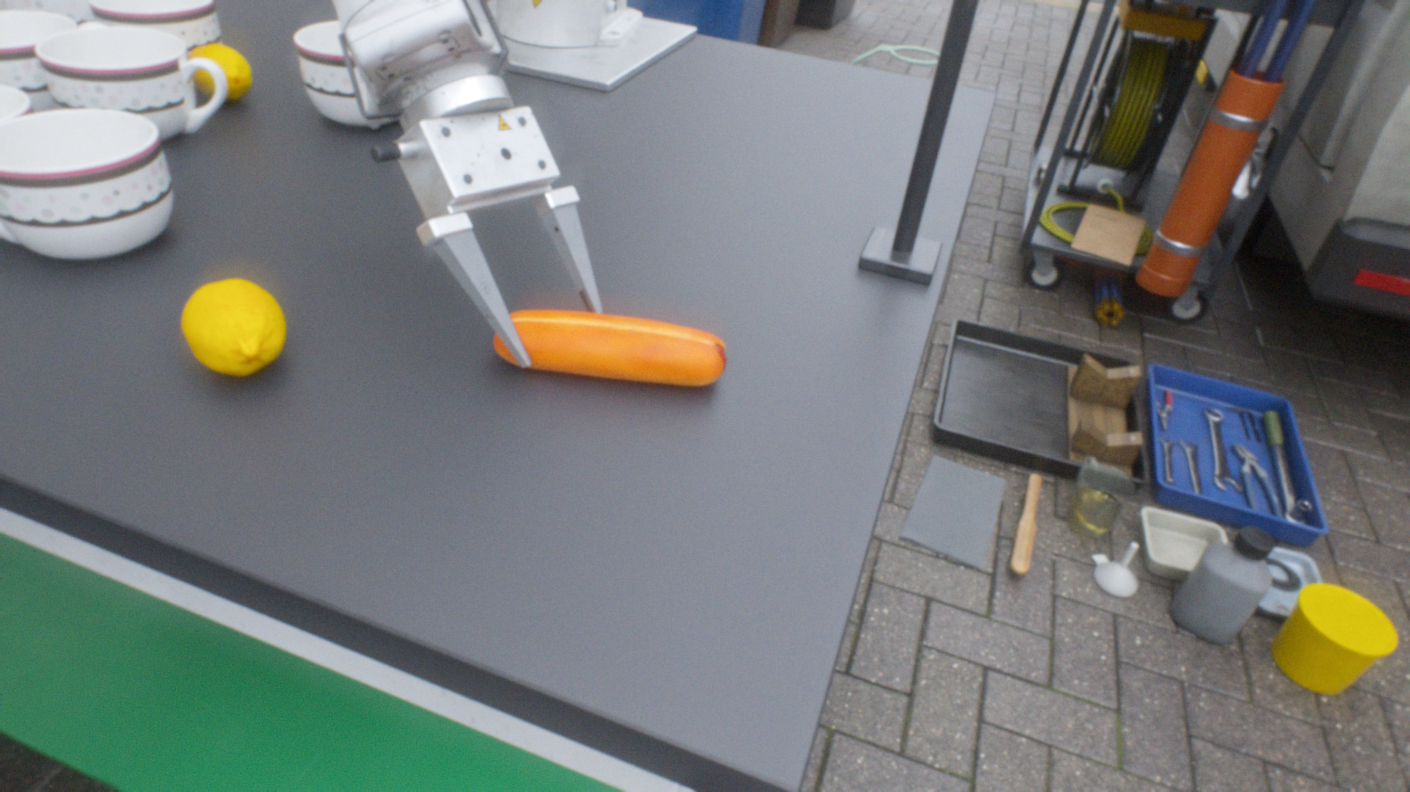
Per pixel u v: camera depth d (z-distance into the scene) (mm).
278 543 419
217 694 933
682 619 405
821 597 423
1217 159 1883
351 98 804
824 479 492
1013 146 3245
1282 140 1918
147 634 984
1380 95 1670
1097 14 5284
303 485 452
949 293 2285
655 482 478
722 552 441
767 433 521
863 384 571
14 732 880
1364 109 1723
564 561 427
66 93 710
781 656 393
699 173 827
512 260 661
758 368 575
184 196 696
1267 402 1935
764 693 377
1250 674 1371
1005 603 1444
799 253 713
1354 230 1685
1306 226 1926
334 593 399
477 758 902
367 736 911
